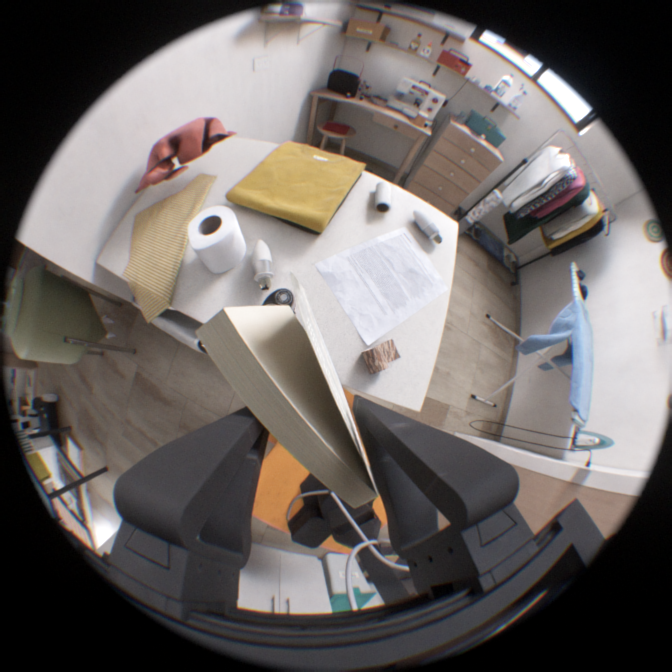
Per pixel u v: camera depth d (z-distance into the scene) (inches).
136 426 34.13
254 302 16.11
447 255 21.42
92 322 21.95
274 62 13.06
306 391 3.58
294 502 15.53
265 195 16.12
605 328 25.26
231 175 17.43
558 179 21.24
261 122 26.08
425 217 19.60
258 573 23.56
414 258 20.11
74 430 24.44
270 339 3.44
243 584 18.45
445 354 55.40
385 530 43.40
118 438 31.32
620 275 19.09
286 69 16.61
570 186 20.67
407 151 52.90
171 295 14.17
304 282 17.25
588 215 21.61
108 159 6.34
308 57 16.24
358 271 18.44
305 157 17.77
